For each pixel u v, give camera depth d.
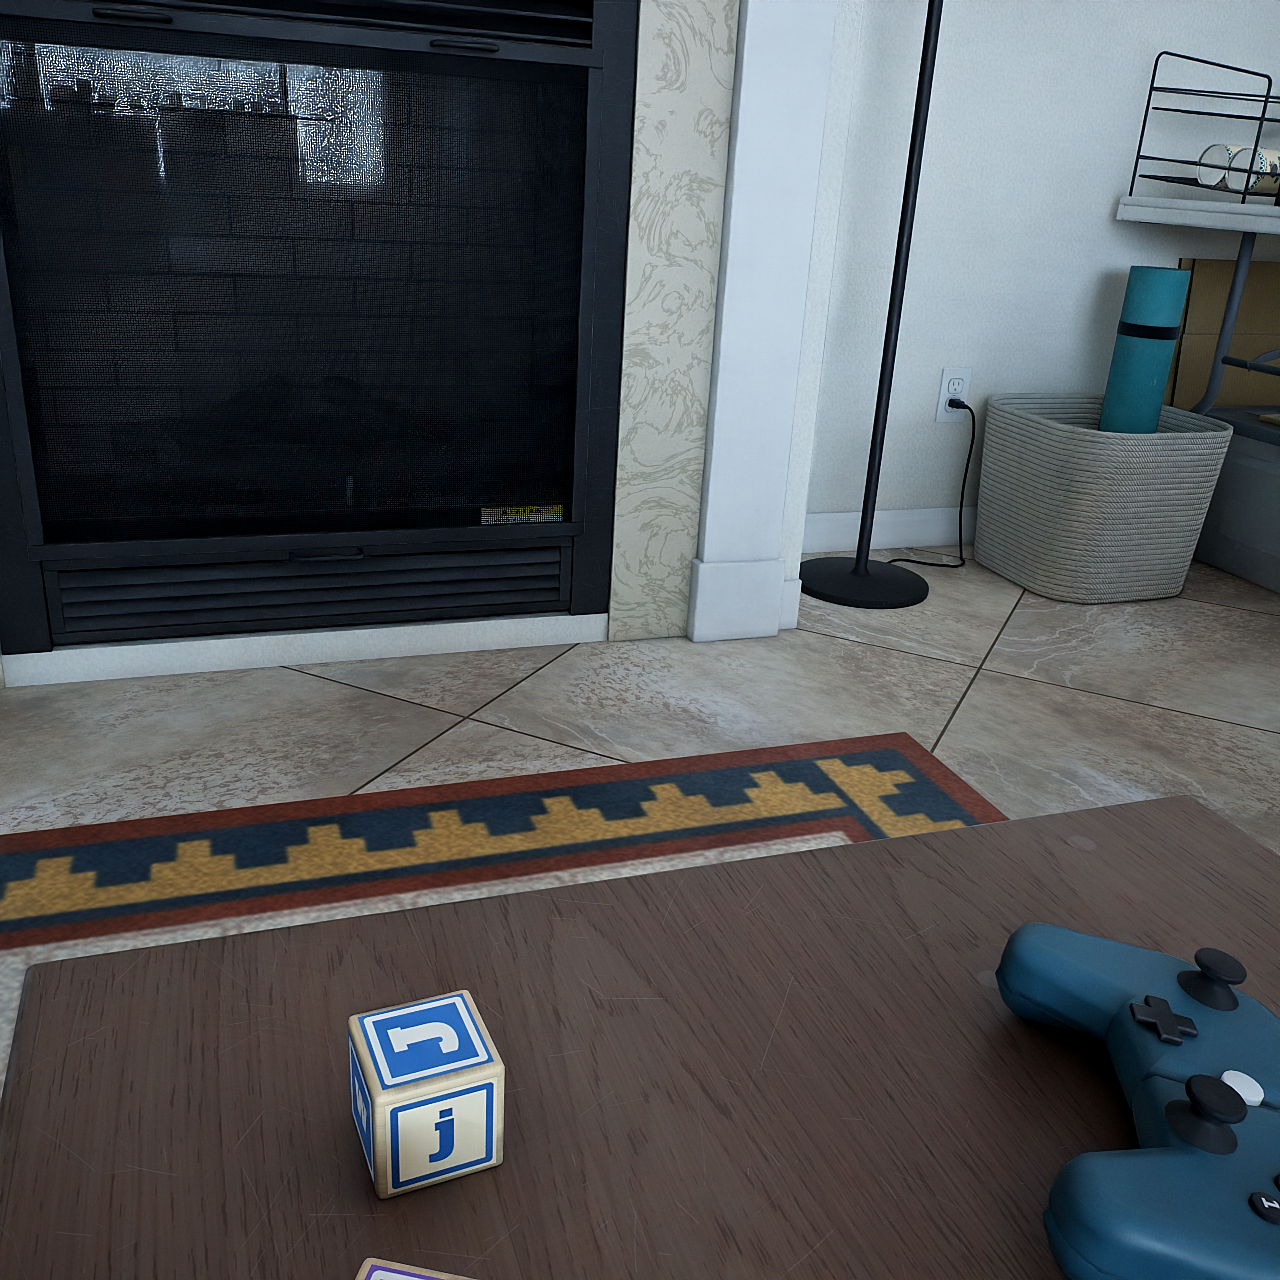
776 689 1.855
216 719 1.648
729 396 1.872
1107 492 2.218
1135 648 2.113
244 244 1.572
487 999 0.448
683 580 1.997
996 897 0.533
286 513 1.719
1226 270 2.608
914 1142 0.395
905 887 0.536
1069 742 1.739
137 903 1.238
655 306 1.805
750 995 0.460
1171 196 2.513
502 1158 0.374
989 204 2.379
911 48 2.208
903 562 2.503
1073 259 2.491
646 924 0.498
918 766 1.629
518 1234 0.352
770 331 1.855
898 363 2.444
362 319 1.654
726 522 1.954
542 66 1.631
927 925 0.509
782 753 1.641
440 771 1.548
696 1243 0.353
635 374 1.835
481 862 1.347
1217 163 2.254
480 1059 0.362
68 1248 0.339
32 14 1.399
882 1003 0.460
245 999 0.441
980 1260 0.353
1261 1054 0.405
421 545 1.827
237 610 1.779
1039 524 2.311
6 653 1.683
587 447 1.830
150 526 1.684
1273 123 2.530
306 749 1.583
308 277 1.611
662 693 1.816
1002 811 1.537
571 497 1.857
